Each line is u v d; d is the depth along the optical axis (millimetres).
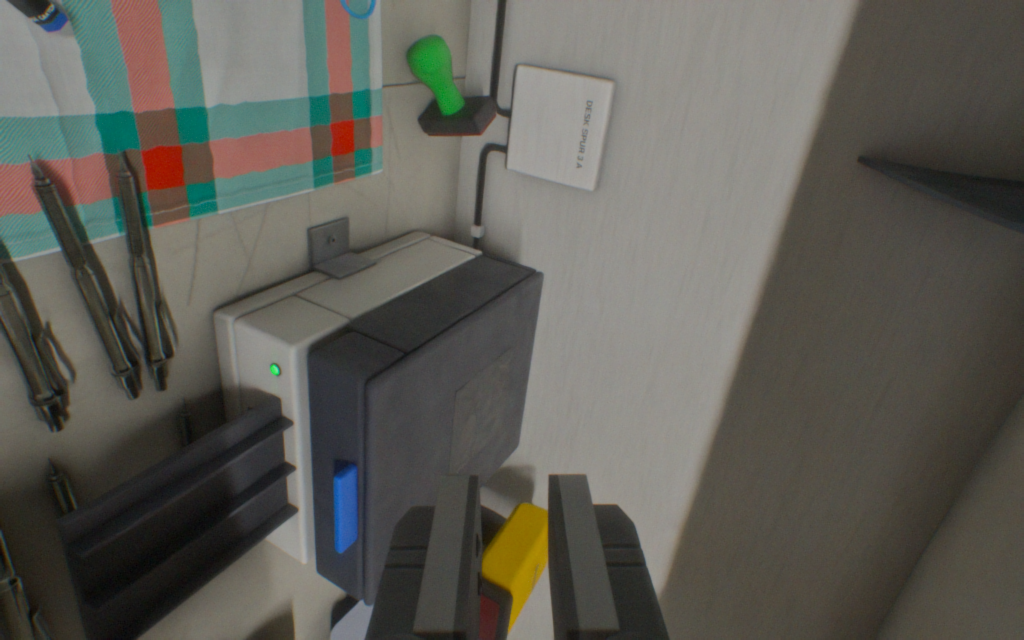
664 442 582
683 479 586
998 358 426
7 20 267
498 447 535
